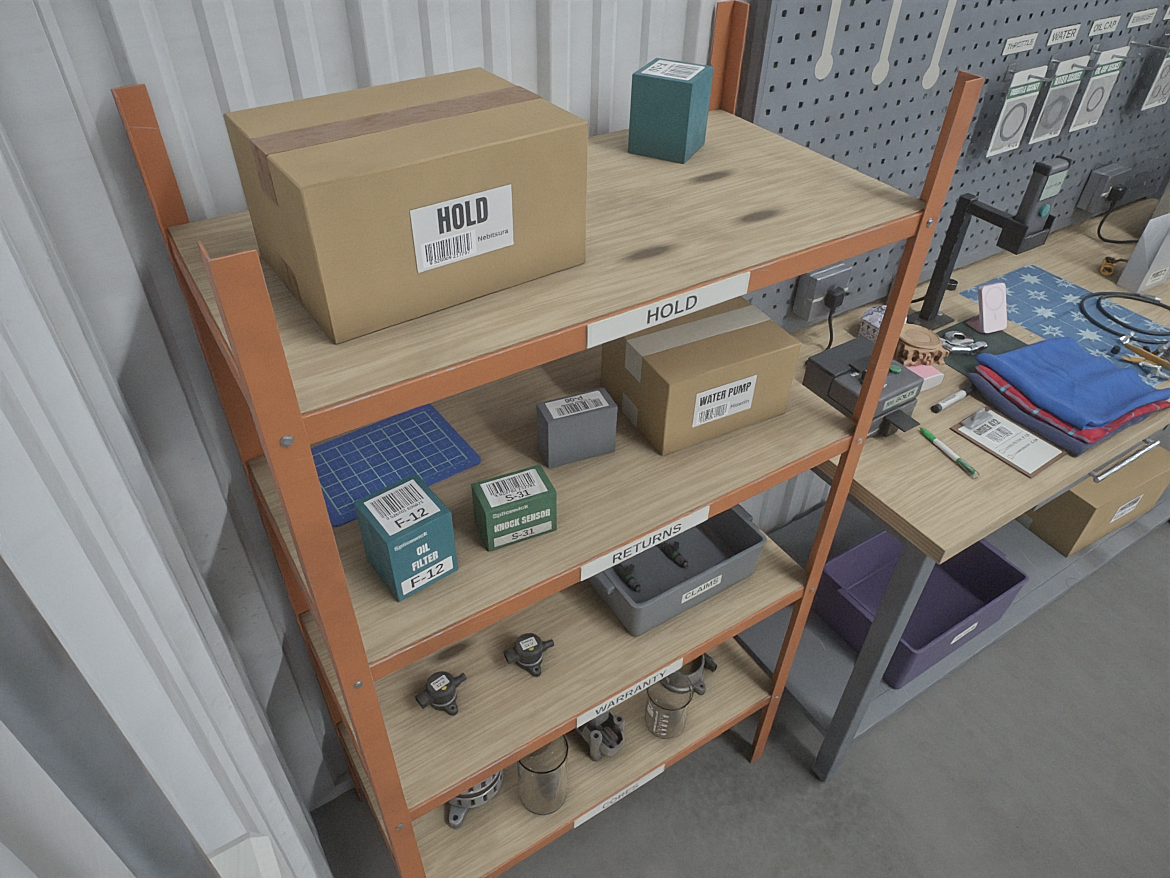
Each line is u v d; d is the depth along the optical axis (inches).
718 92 51.29
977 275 78.96
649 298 33.49
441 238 30.57
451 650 55.03
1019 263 81.00
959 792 75.19
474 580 40.81
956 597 83.67
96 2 32.62
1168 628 89.93
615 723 63.94
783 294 65.43
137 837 7.89
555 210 33.09
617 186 42.18
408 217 29.28
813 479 91.27
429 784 47.84
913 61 58.14
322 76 38.95
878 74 56.90
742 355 46.98
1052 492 56.83
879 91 57.97
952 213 72.30
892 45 56.04
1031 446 58.93
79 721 6.74
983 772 76.72
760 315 50.38
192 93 36.41
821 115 56.13
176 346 42.58
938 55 59.22
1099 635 89.05
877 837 71.92
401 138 29.90
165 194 37.10
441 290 31.92
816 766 75.23
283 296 33.13
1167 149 88.56
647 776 64.04
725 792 74.83
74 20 32.67
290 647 60.47
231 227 37.84
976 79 36.62
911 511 53.87
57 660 6.43
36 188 34.50
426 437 49.15
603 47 46.06
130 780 7.53
